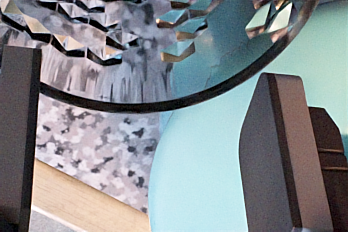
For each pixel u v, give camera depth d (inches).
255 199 6.56
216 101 9.23
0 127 5.76
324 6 9.06
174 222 9.88
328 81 9.02
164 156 9.61
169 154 9.56
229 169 9.41
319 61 8.99
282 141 6.14
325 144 6.43
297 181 5.92
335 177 6.23
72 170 12.68
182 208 9.76
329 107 9.07
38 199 12.83
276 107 6.36
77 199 12.87
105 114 12.29
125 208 13.04
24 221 5.47
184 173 9.57
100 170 12.71
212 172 9.47
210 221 9.73
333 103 9.06
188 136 9.41
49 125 12.31
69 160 12.60
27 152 5.66
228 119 9.25
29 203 5.40
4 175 5.51
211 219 9.71
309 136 6.22
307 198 5.84
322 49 8.97
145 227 13.18
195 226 9.82
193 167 9.51
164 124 10.82
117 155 12.61
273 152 6.22
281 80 6.56
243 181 6.94
